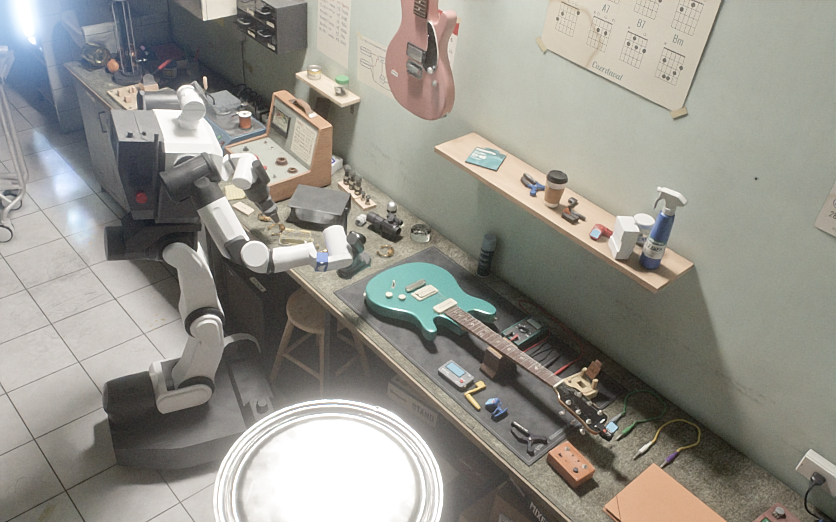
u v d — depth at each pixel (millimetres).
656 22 1925
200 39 3877
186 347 2849
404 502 1877
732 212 1969
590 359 2491
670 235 2144
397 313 2499
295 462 1938
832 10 1607
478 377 2373
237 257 2116
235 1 3165
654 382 2406
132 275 3786
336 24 2954
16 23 5557
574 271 2488
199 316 2639
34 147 4610
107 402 2752
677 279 2184
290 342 3476
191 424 2896
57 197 4235
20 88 5167
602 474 2131
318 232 2889
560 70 2217
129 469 2913
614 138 2163
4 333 3399
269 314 3272
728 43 1806
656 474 2133
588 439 2225
